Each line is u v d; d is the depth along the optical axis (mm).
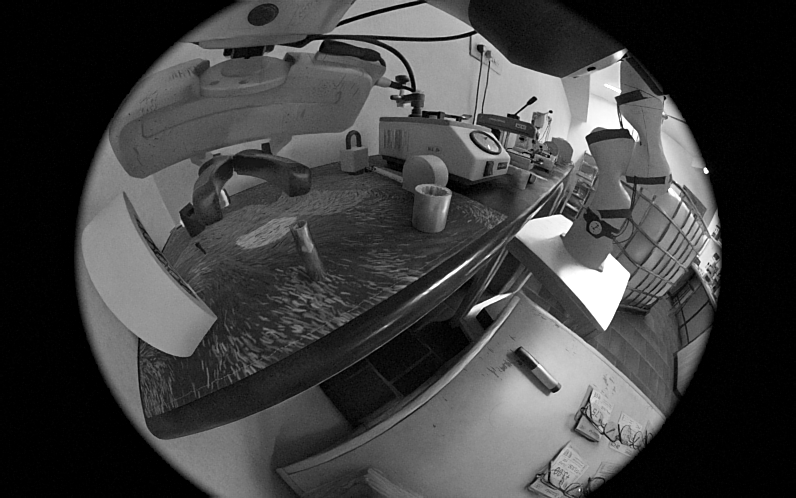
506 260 907
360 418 552
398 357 789
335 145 387
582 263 349
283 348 91
